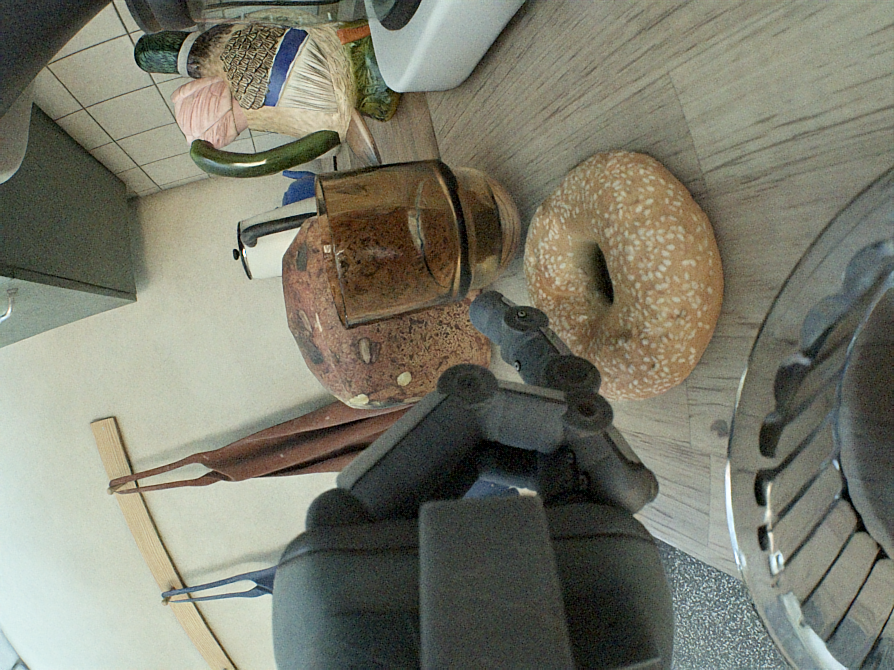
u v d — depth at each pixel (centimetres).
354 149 32.0
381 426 101.7
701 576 114.9
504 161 19.8
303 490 106.7
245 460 91.1
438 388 9.4
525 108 16.7
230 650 96.0
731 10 6.6
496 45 17.0
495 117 19.3
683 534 13.4
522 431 8.9
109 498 85.4
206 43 24.5
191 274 95.5
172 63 24.6
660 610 5.3
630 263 10.2
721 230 9.7
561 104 14.4
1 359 71.6
